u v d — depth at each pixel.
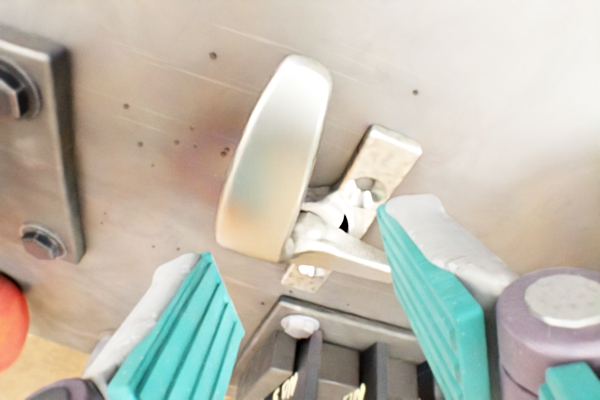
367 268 0.121
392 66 0.092
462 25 0.082
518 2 0.076
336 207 0.118
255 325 0.199
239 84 0.101
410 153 0.103
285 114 0.081
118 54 0.097
